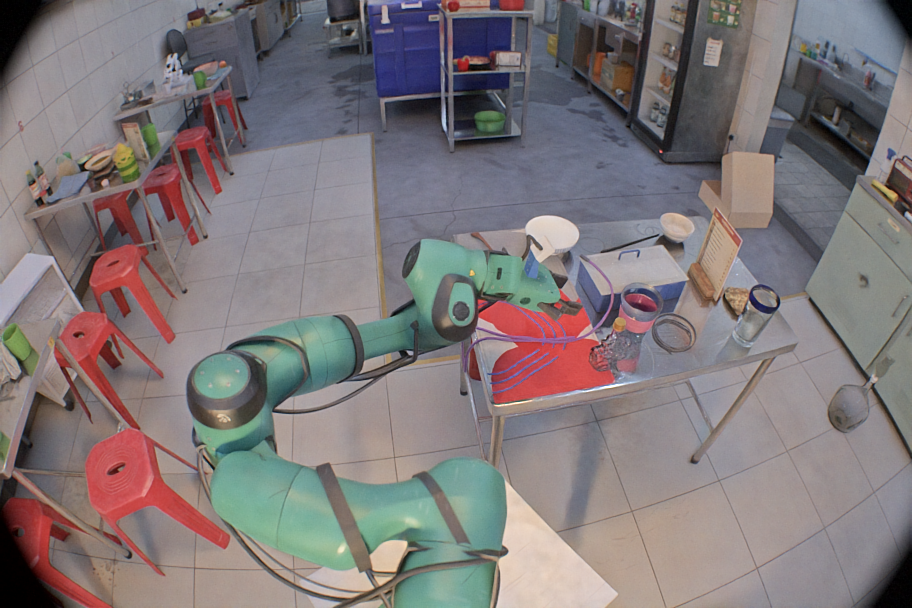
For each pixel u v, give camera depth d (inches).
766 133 119.81
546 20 287.63
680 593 48.63
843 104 154.18
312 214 110.79
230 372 19.22
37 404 65.63
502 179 121.58
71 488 55.02
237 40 159.05
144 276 94.96
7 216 60.16
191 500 57.74
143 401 69.97
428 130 144.95
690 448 64.92
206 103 131.93
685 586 49.25
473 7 109.65
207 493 19.05
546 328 43.98
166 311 86.56
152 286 92.35
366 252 99.56
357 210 111.48
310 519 17.31
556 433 68.18
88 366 55.96
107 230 103.52
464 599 16.14
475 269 31.68
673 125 121.54
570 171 125.45
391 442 67.21
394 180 121.60
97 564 46.62
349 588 28.58
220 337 81.68
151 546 51.15
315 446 66.25
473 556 17.54
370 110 159.68
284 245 101.92
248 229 107.03
